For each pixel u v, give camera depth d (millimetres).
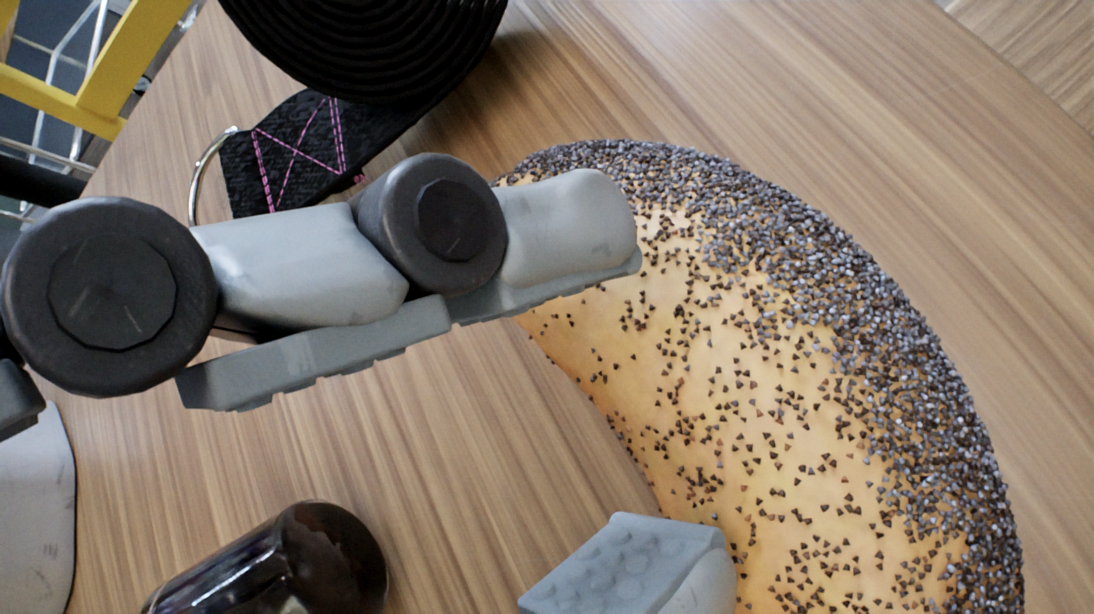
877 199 116
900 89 117
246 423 211
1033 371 96
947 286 106
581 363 103
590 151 110
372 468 175
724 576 68
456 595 151
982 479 73
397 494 168
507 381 155
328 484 183
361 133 176
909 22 117
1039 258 99
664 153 103
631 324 92
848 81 123
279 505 194
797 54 130
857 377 76
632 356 91
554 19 169
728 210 89
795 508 75
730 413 81
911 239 111
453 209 51
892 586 69
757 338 81
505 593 144
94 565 262
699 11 145
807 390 77
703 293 87
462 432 160
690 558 67
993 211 104
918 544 70
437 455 163
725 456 81
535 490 145
